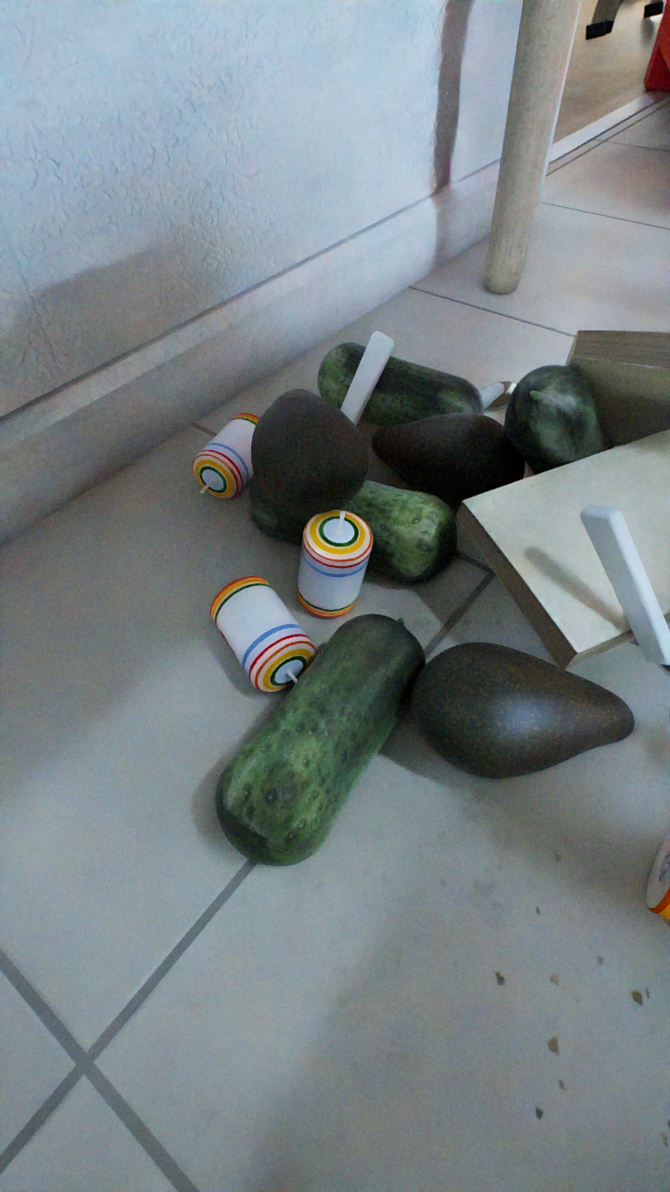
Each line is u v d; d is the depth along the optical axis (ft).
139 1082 0.785
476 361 1.919
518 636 1.229
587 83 4.338
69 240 1.277
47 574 1.366
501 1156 0.733
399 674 1.013
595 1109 0.759
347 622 1.083
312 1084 0.780
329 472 1.073
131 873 0.951
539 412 1.120
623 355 1.092
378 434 1.488
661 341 1.076
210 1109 0.767
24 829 0.999
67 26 1.102
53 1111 0.769
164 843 0.979
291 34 1.464
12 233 1.186
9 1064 0.800
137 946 0.886
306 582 1.204
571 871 0.939
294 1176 0.726
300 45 1.497
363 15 1.604
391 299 2.210
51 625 1.272
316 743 0.896
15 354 1.297
